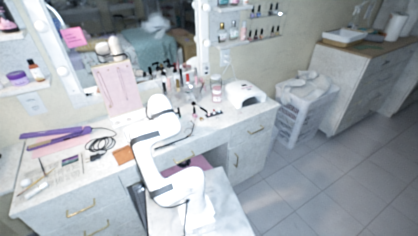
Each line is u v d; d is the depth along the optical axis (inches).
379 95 75.52
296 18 60.33
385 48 62.76
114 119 42.48
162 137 25.98
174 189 23.28
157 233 29.43
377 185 61.90
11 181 31.74
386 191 60.19
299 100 62.06
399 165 67.87
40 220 30.00
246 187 62.41
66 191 29.39
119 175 33.35
